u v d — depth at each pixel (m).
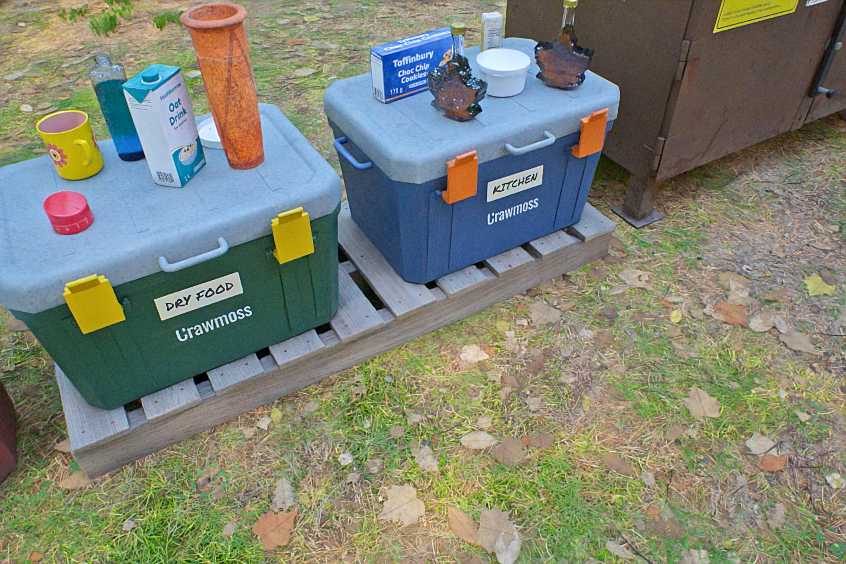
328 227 1.219
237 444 1.308
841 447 1.287
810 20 1.651
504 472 1.257
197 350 1.246
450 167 1.242
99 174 1.205
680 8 1.451
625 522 1.176
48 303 0.999
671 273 1.685
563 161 1.463
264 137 1.301
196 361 1.264
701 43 1.475
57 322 1.040
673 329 1.536
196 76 2.606
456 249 1.461
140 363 1.187
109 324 1.053
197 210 1.116
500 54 1.424
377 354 1.482
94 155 1.186
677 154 1.694
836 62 1.841
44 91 2.526
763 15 1.537
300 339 1.369
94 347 1.108
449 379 1.430
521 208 1.491
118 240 1.055
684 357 1.468
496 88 1.405
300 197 1.137
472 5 3.189
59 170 1.177
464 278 1.509
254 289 1.221
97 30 2.927
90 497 1.219
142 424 1.234
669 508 1.196
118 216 1.105
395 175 1.258
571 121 1.377
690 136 1.677
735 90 1.660
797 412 1.354
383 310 1.459
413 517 1.186
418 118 1.352
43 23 3.077
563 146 1.428
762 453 1.278
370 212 1.509
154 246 1.043
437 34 1.411
